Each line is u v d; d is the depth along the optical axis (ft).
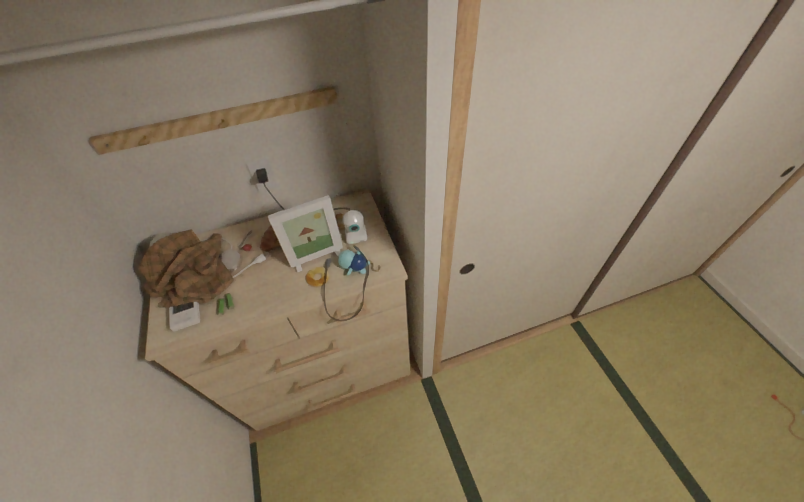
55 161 3.147
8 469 2.018
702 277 7.119
